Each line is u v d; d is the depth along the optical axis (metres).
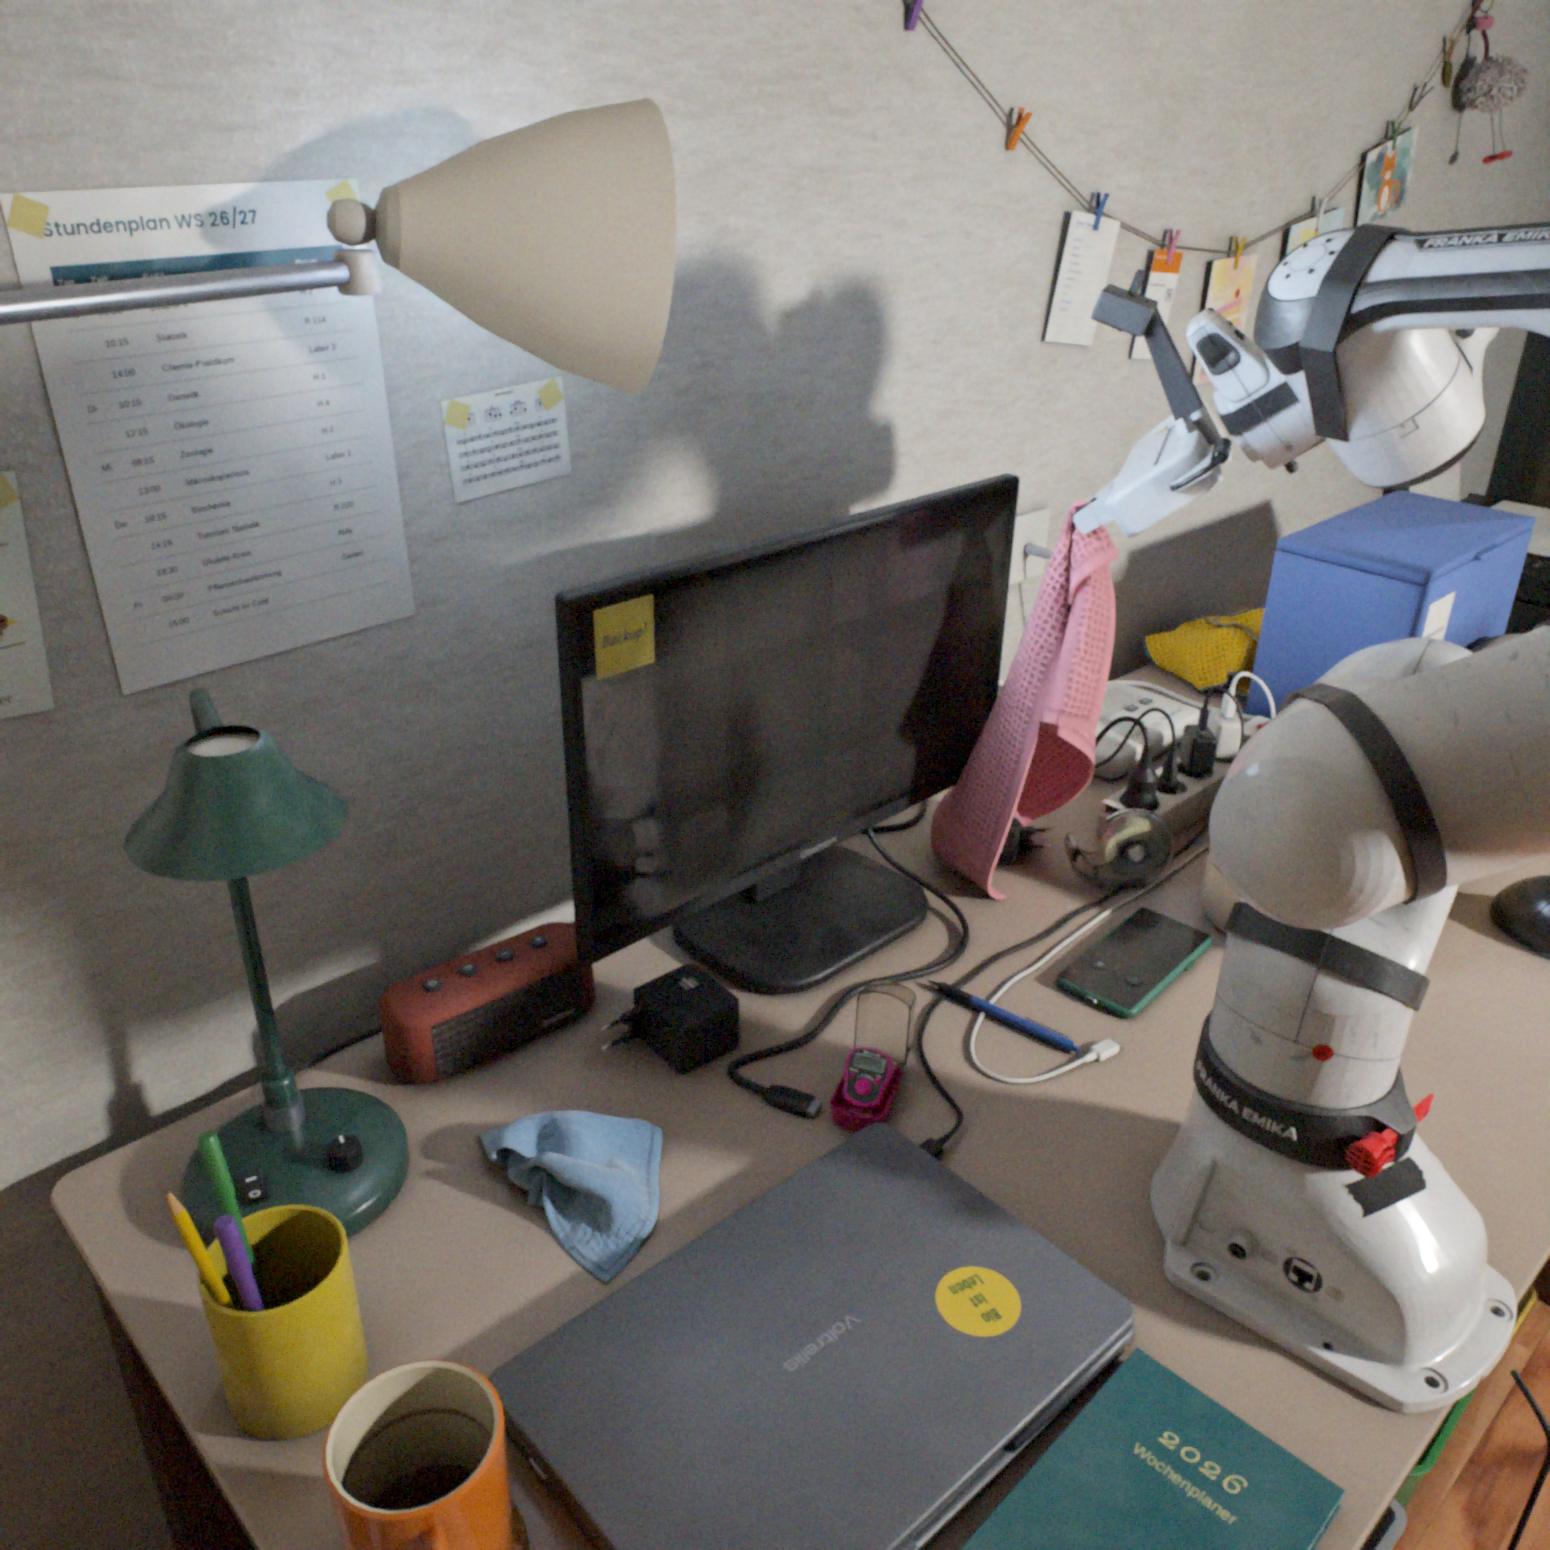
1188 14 1.386
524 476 0.995
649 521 1.097
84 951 0.877
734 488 1.153
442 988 0.968
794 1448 0.687
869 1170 0.868
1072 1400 0.736
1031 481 1.468
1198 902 1.215
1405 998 0.732
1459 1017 1.067
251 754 0.662
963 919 1.166
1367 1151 0.737
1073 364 1.450
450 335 0.915
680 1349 0.740
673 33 0.960
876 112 1.124
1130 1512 0.670
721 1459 0.681
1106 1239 0.850
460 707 1.025
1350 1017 0.731
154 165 0.751
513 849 1.112
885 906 1.171
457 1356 0.762
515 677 1.053
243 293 0.711
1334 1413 0.739
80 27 0.705
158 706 0.857
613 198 0.741
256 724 0.910
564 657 0.869
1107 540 1.074
